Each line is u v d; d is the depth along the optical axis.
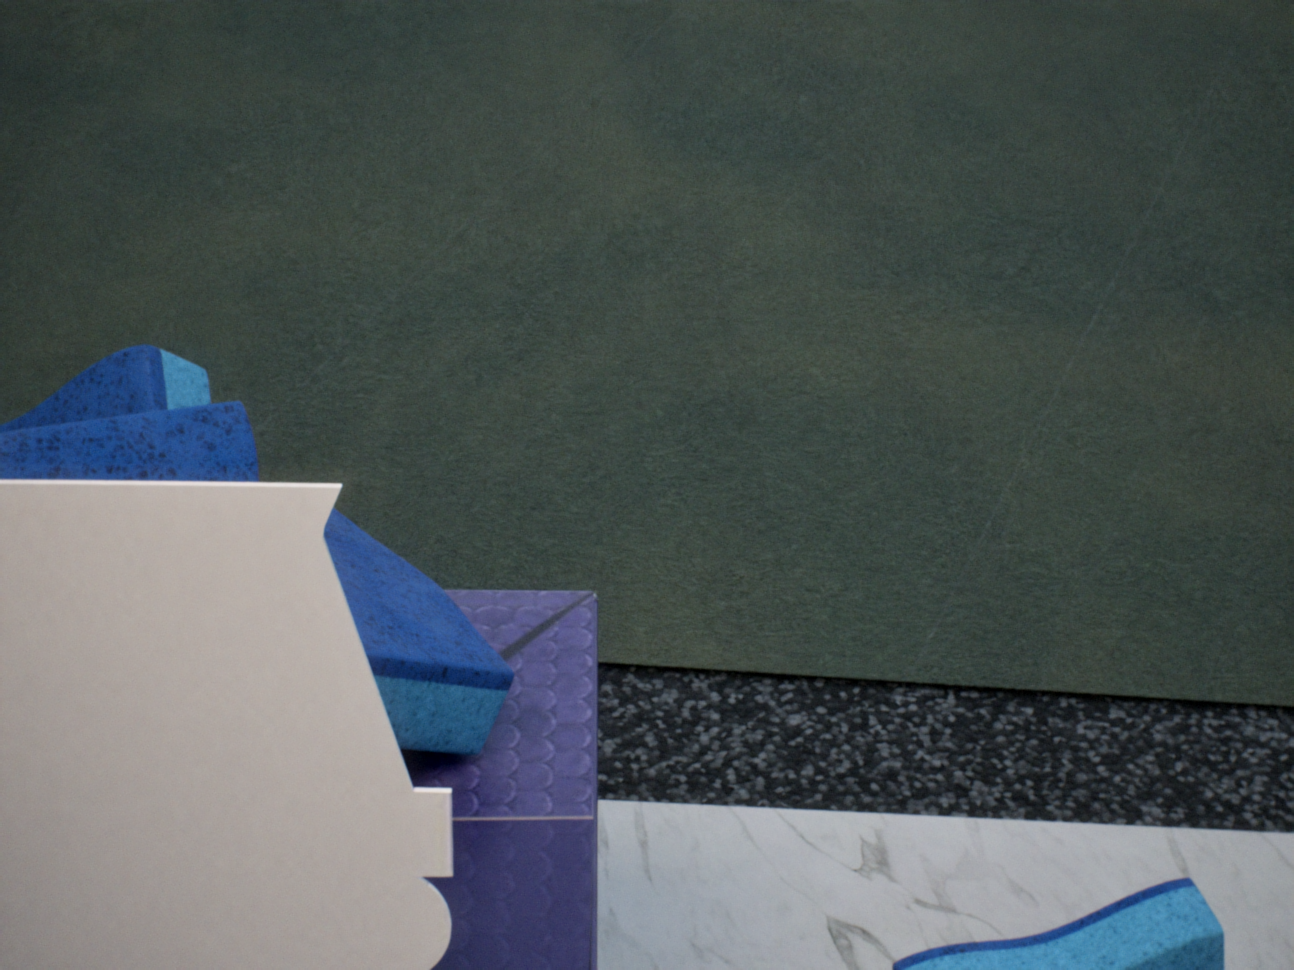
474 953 0.636
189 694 0.546
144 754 0.553
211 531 0.528
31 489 0.523
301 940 0.576
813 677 2.190
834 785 2.072
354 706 0.548
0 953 0.576
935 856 0.926
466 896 0.652
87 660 0.541
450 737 0.683
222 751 0.553
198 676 0.544
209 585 0.534
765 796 2.058
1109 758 2.109
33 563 0.530
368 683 0.545
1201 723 2.151
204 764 0.554
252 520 0.527
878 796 2.062
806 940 0.888
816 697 2.167
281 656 0.542
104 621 0.537
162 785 0.556
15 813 0.559
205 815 0.560
